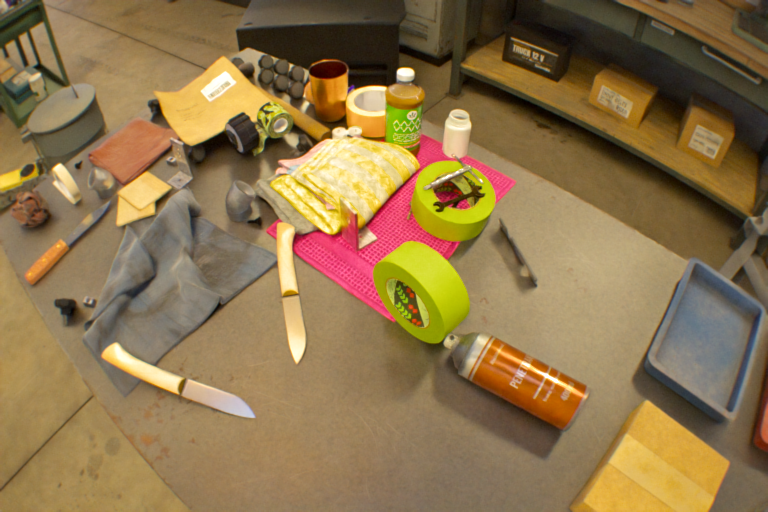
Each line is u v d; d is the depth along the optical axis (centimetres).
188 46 299.5
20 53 253.8
